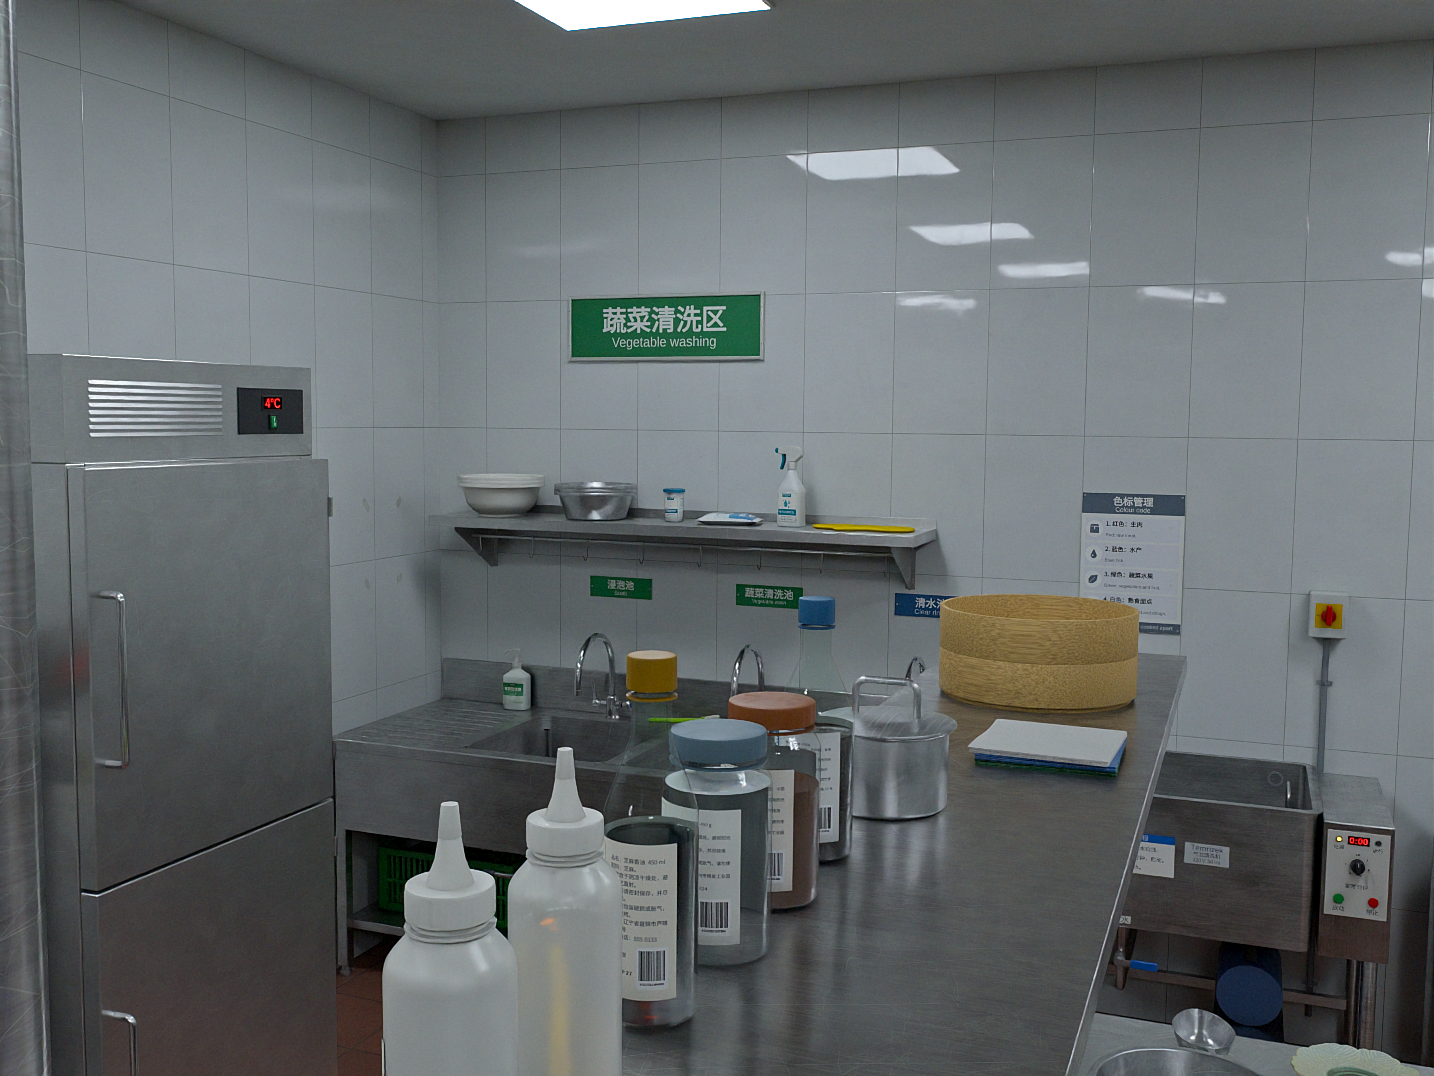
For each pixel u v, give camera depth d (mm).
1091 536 4139
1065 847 1261
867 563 4409
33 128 3277
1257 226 3908
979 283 4210
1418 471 3805
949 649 1924
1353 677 3906
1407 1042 3928
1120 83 4015
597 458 4737
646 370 4643
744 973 968
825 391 4417
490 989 648
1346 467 3871
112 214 3513
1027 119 4120
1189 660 4067
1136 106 4003
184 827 2726
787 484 4312
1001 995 935
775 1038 867
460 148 4842
